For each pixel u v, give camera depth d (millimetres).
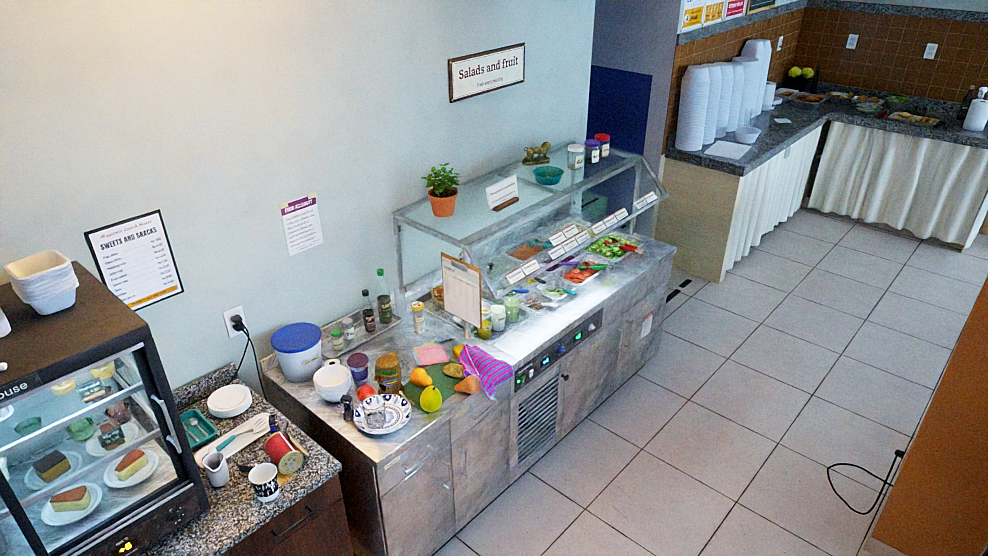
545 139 3527
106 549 1719
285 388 2507
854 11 5537
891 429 3492
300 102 2331
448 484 2594
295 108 2325
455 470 2597
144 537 1796
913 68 5409
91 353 1516
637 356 3655
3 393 1403
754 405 3665
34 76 1714
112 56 1835
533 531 2941
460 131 3005
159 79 1949
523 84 3230
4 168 1734
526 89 3261
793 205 5617
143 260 2093
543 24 3189
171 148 2045
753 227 4969
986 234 5509
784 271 4983
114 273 2038
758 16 5061
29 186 1791
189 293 2260
